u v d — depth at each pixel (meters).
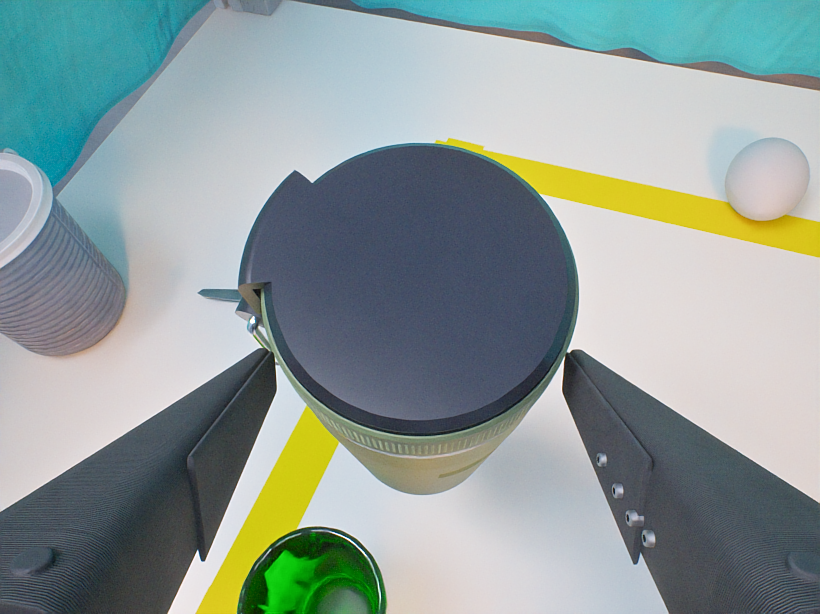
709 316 0.507
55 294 0.477
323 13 0.762
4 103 0.578
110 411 0.515
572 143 0.616
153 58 0.726
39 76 0.612
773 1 0.577
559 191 0.587
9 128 0.590
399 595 0.424
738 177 0.519
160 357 0.537
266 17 0.769
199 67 0.732
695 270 0.530
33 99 0.607
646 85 0.647
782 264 0.525
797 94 0.620
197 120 0.686
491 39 0.707
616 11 0.639
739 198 0.520
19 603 0.067
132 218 0.622
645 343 0.500
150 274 0.584
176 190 0.635
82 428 0.510
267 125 0.671
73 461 0.496
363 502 0.458
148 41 0.713
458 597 0.420
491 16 0.707
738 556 0.076
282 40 0.743
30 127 0.609
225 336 0.542
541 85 0.662
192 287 0.572
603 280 0.534
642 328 0.507
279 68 0.717
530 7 0.683
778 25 0.591
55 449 0.503
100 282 0.517
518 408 0.133
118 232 0.614
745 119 0.610
